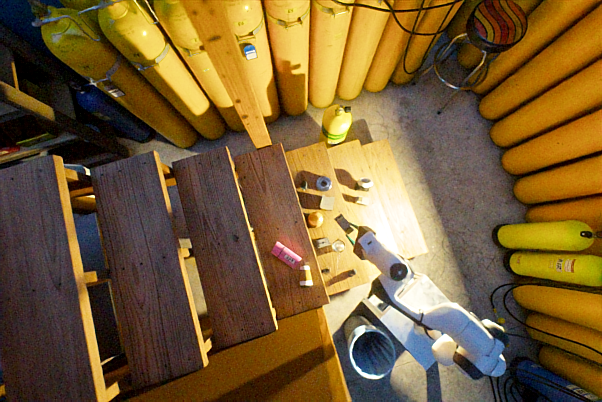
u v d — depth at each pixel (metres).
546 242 1.715
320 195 1.667
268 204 1.481
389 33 1.720
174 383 0.981
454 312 0.925
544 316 1.989
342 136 1.811
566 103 1.651
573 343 1.720
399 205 2.014
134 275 1.085
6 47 1.460
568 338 1.754
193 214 1.297
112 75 1.334
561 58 1.603
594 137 1.558
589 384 1.692
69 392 0.862
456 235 2.195
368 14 1.465
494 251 2.176
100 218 1.118
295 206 1.479
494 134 2.250
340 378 0.683
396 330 1.604
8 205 0.947
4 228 0.936
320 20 1.431
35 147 1.769
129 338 1.052
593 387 1.669
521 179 2.188
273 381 0.767
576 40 1.501
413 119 2.334
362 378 2.053
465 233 2.197
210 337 1.194
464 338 0.899
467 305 2.120
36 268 0.916
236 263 1.264
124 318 1.063
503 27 1.631
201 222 1.292
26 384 0.866
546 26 1.642
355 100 2.361
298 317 1.338
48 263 0.918
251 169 1.509
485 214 2.217
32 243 0.928
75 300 0.901
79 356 0.877
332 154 1.887
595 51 1.474
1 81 1.316
